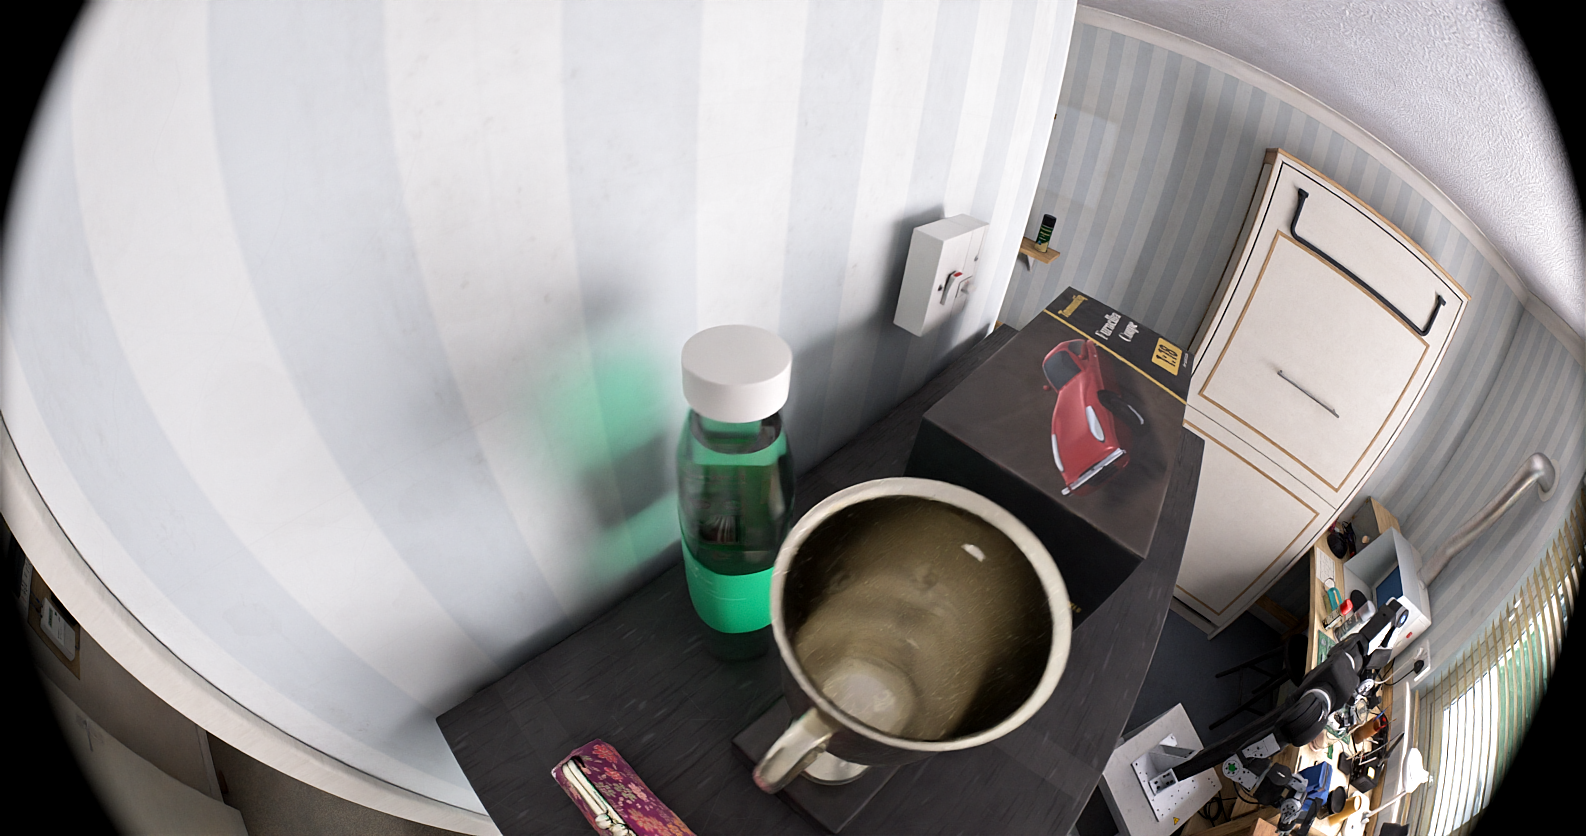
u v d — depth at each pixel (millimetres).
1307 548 1326
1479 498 520
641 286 238
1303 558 1609
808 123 260
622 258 221
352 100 101
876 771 214
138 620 60
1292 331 1212
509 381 206
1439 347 683
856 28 243
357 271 131
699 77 197
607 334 237
